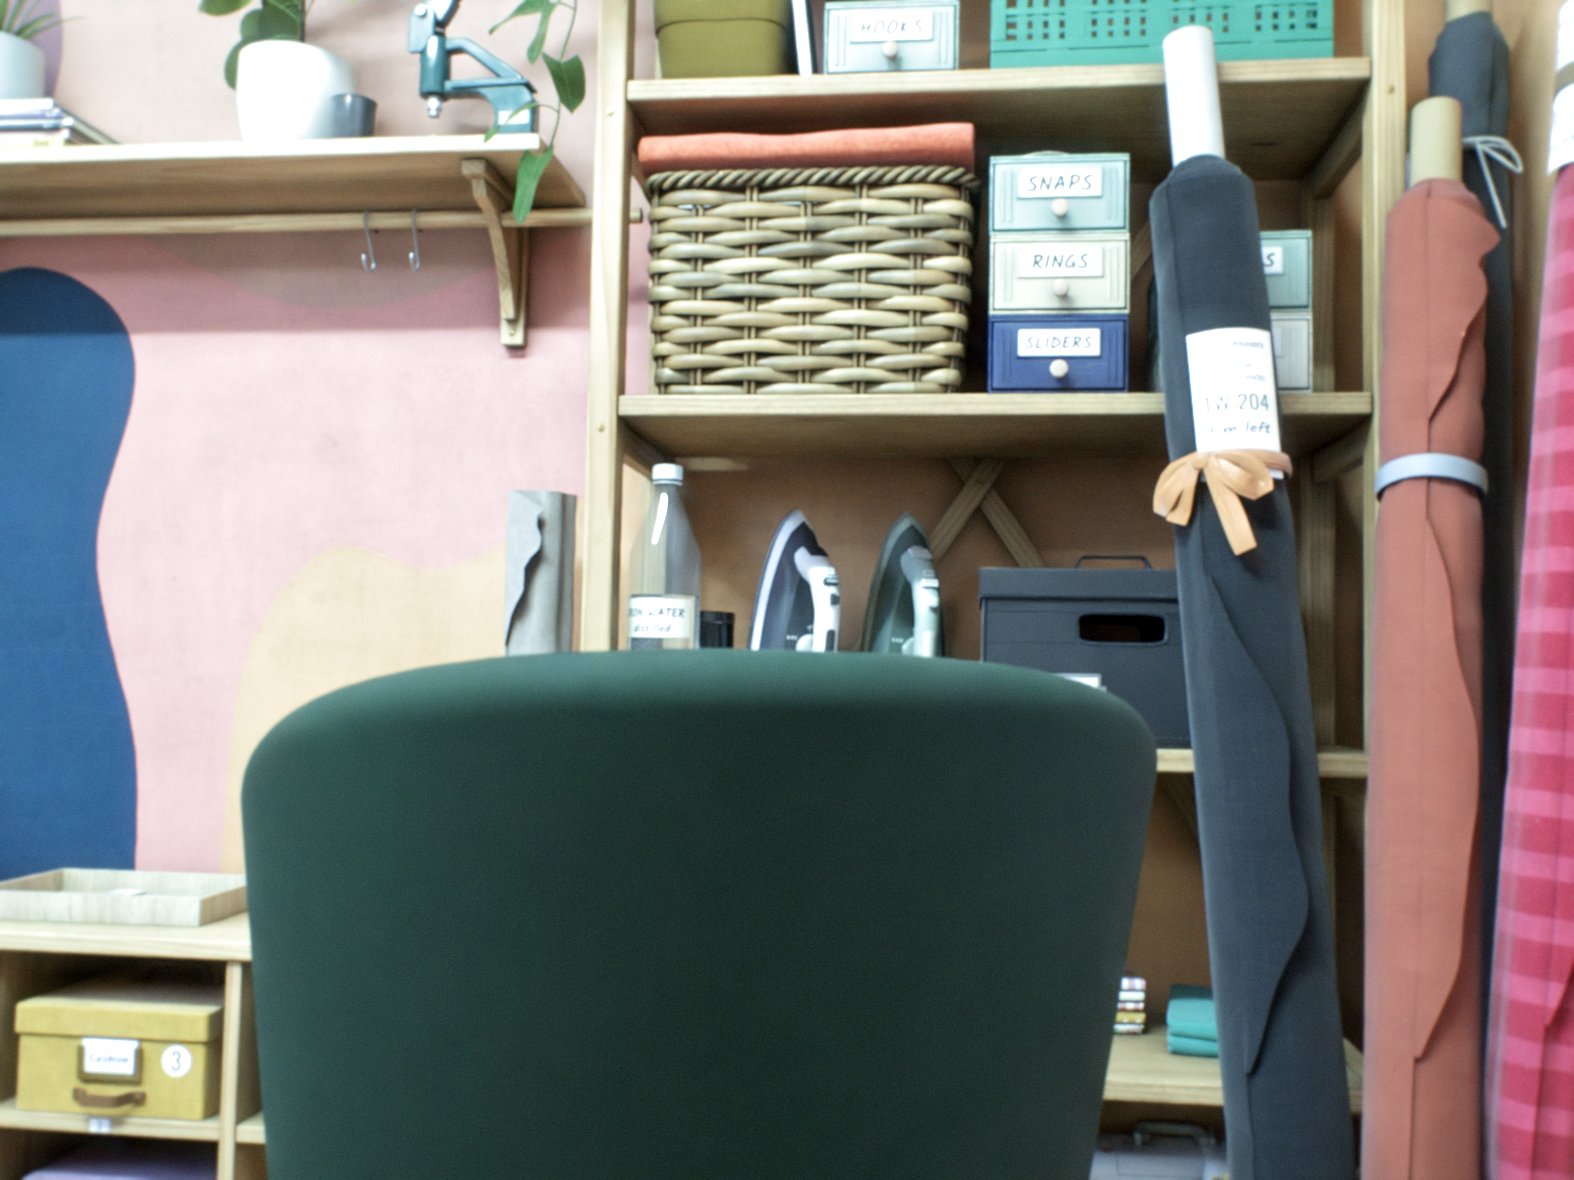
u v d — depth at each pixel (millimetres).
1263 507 1376
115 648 2044
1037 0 1592
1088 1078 799
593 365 1609
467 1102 680
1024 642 1555
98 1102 1632
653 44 1999
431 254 2021
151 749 2028
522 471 1985
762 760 639
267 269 2050
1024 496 1898
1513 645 1498
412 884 672
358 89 2050
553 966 657
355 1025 704
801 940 658
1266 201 1883
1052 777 705
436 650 1985
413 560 1997
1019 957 716
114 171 1893
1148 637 1777
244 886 1832
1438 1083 1202
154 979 1818
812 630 1760
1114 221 1569
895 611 1755
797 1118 675
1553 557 1211
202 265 2063
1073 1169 807
